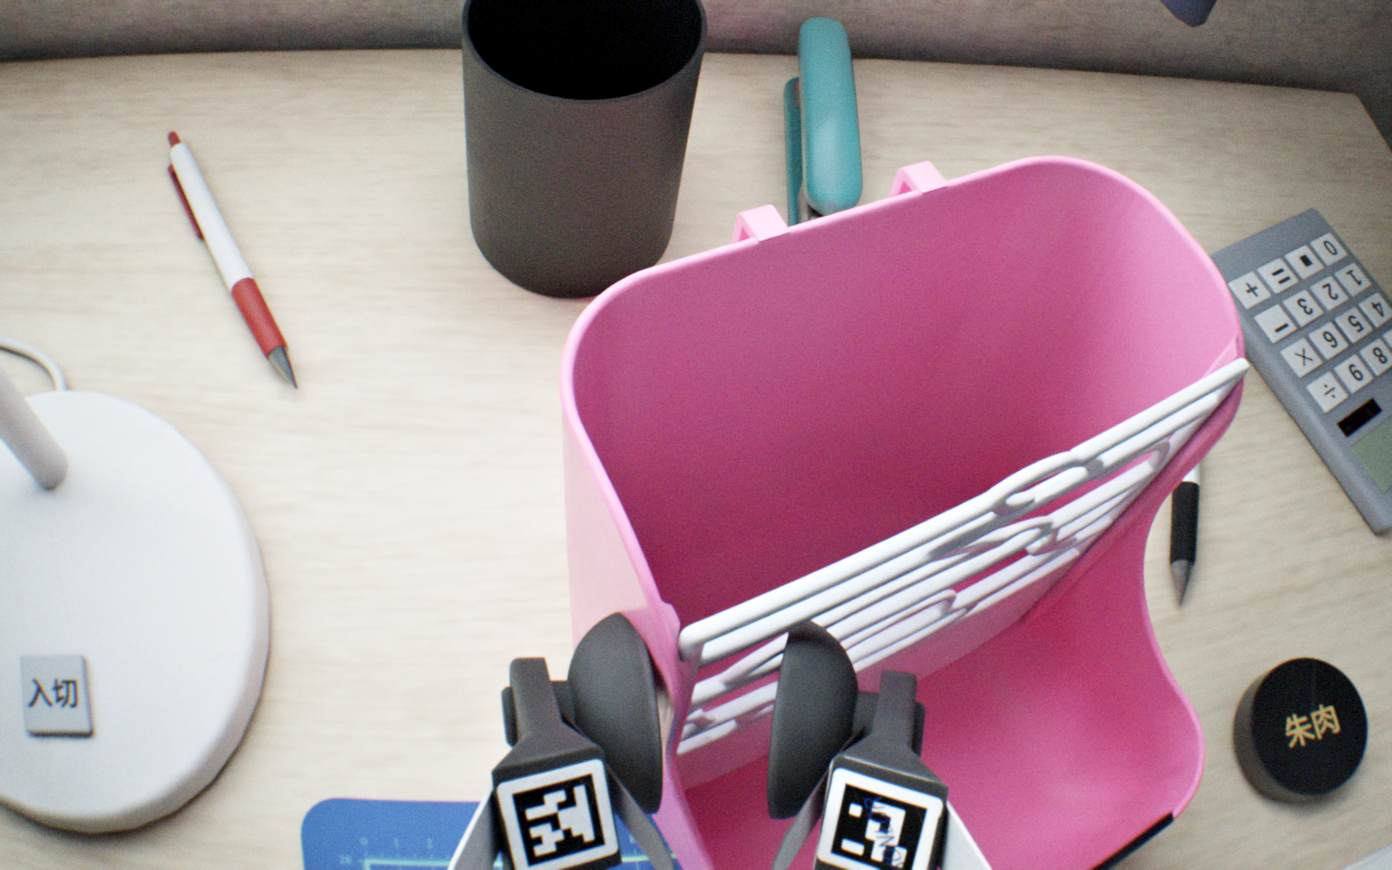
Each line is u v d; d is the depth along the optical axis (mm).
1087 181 239
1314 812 301
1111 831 266
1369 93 620
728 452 259
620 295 185
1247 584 361
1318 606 359
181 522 267
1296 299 445
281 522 293
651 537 274
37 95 368
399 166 397
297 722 254
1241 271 450
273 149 386
